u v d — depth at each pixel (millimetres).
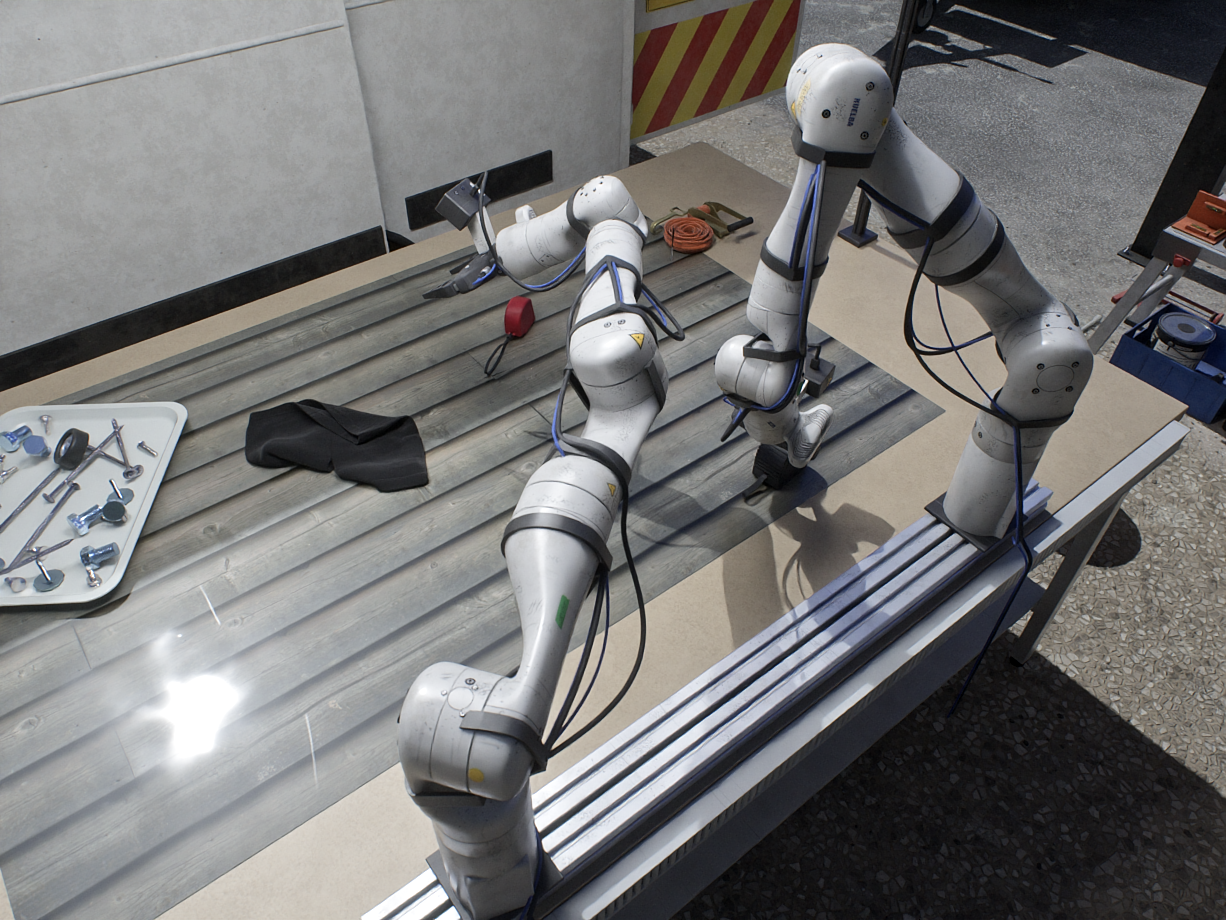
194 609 1207
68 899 943
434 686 705
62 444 1388
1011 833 1795
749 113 4176
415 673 1142
